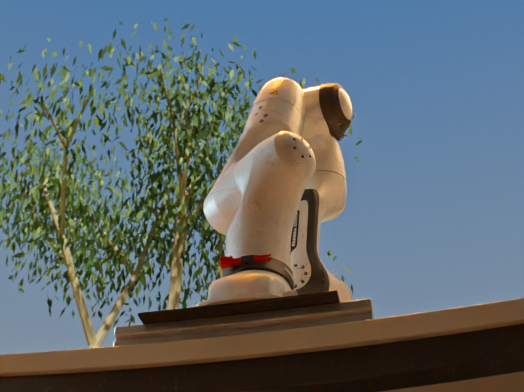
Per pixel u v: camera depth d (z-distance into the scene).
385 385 1.056
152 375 1.109
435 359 1.030
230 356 1.092
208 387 1.078
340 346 1.070
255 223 1.329
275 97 1.561
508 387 1.189
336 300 1.118
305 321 1.115
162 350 1.120
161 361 1.109
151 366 1.117
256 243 1.305
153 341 1.147
